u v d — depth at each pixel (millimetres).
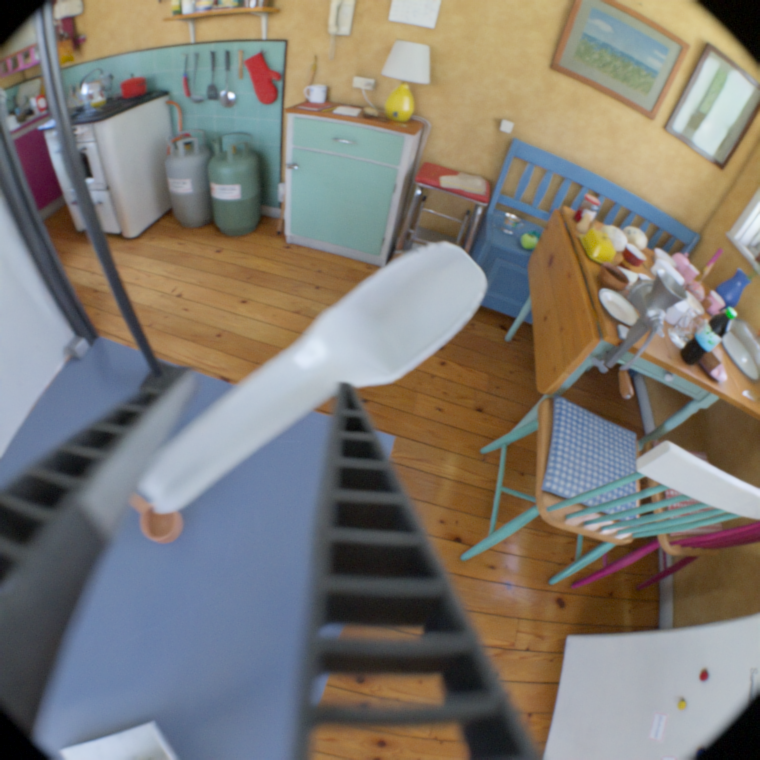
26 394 414
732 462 925
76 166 216
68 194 1530
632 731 438
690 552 712
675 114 955
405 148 1350
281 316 1597
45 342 436
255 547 395
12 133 1238
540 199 1552
